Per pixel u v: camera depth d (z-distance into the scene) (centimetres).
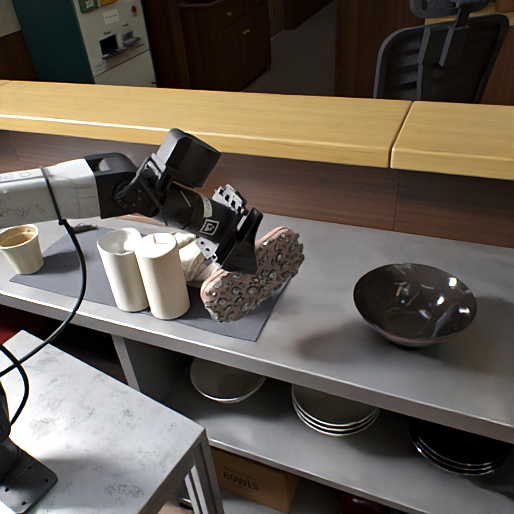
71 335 141.3
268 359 84.9
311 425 104.6
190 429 79.6
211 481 87.0
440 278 86.7
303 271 103.5
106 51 282.8
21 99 126.2
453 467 92.9
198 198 67.3
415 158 84.4
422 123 92.2
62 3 249.3
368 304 86.4
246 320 92.6
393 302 89.4
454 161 82.1
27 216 56.8
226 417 117.9
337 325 90.0
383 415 114.6
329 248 109.2
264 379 115.1
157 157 63.7
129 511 69.8
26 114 116.4
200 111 107.9
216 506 92.2
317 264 105.0
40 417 84.2
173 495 139.8
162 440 78.5
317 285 99.5
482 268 99.3
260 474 127.1
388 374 80.2
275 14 734.6
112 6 273.7
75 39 258.8
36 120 114.3
